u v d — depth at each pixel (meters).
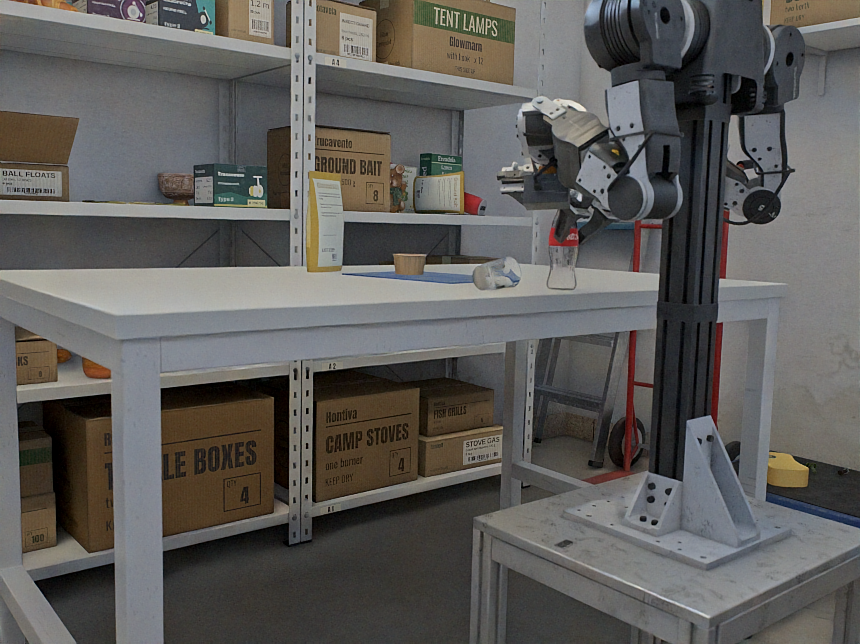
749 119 1.288
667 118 1.069
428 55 2.572
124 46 2.099
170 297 1.170
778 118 1.277
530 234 3.481
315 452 2.428
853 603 1.244
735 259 3.058
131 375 0.983
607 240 3.507
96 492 2.032
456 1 2.615
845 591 1.252
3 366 1.608
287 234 2.773
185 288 1.324
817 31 2.484
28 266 2.287
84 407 2.133
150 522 1.015
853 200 2.722
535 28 3.377
